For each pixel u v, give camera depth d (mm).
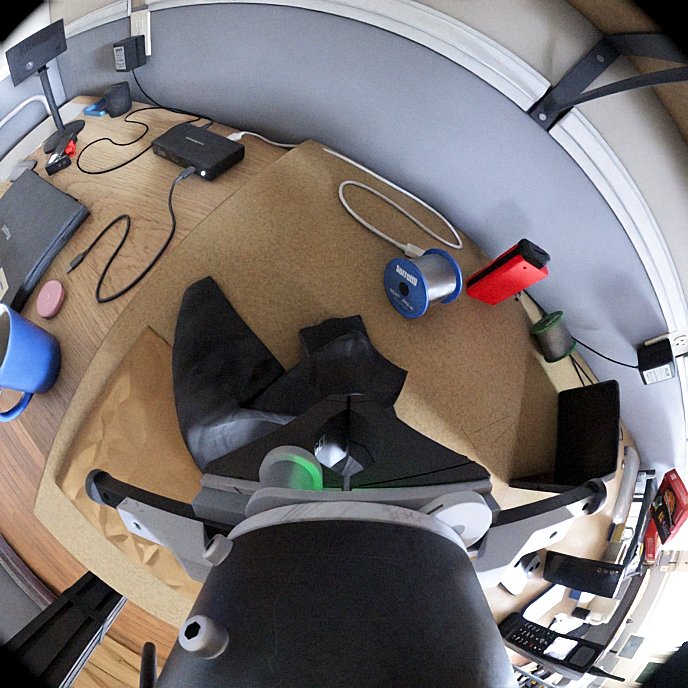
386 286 275
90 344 214
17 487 468
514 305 343
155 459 179
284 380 205
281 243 263
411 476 70
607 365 353
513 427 288
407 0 96
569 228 239
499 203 279
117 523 148
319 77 228
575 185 191
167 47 187
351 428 125
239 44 192
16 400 156
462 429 266
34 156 205
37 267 185
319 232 278
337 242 281
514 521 54
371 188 315
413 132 256
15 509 415
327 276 267
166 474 179
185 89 280
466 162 257
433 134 246
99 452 162
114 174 263
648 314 222
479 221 320
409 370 265
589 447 248
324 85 238
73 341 206
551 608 233
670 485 316
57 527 117
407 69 183
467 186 286
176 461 184
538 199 239
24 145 188
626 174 127
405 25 127
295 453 63
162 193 280
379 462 79
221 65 230
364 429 115
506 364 308
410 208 330
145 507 55
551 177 205
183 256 230
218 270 237
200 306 213
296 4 124
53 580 372
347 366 214
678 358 200
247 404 212
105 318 226
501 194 267
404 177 323
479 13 83
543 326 309
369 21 134
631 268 205
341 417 121
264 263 252
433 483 67
